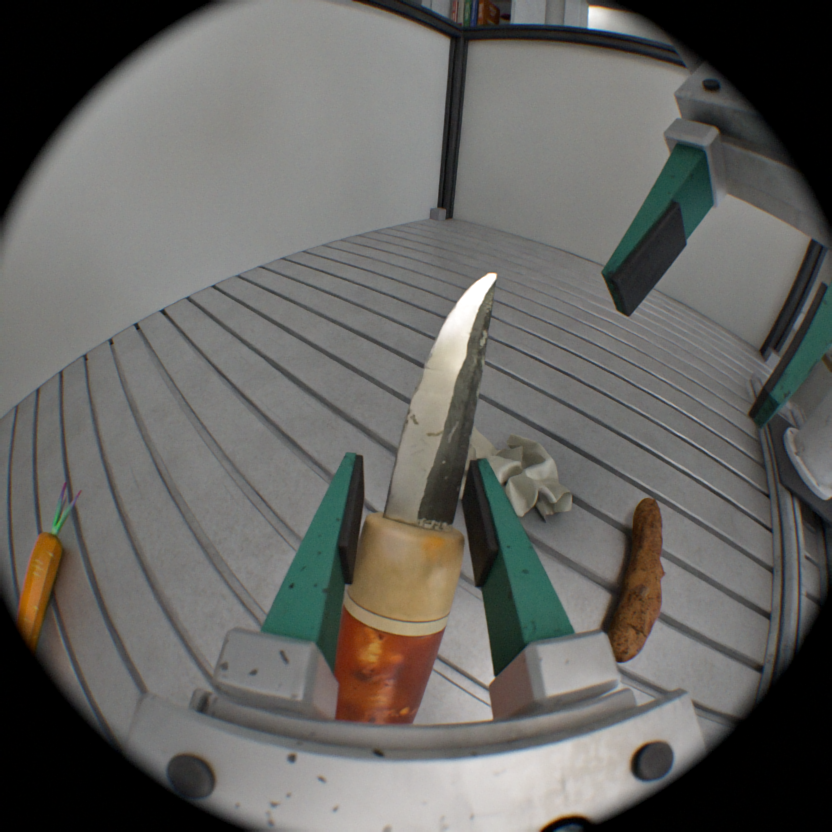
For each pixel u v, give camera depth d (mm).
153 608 157
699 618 161
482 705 140
